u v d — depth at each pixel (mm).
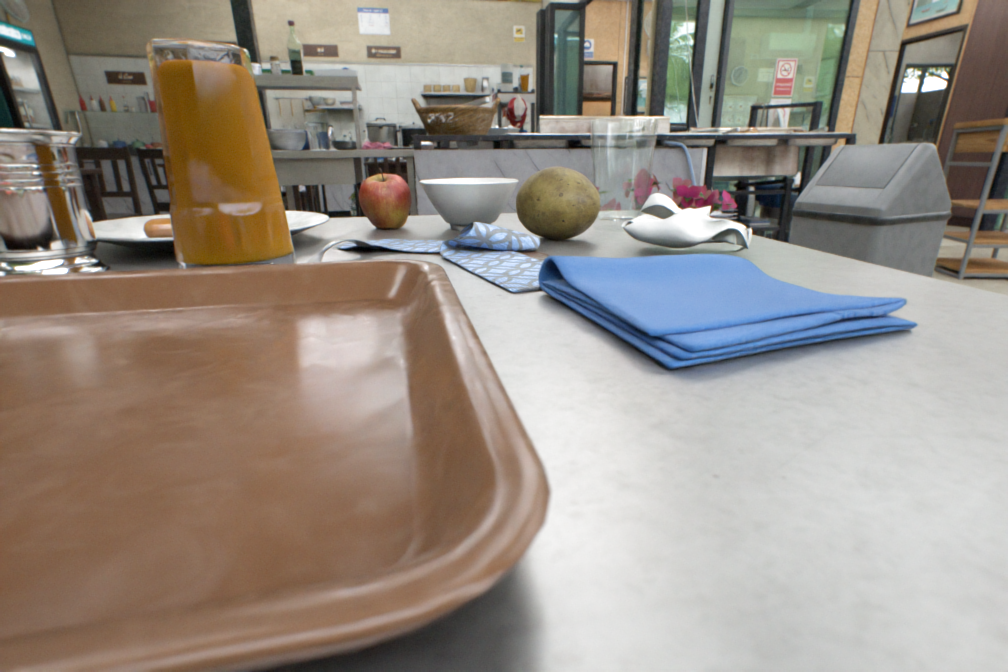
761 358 241
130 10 6794
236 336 267
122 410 191
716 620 107
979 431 178
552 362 238
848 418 187
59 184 389
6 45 4936
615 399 202
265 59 7180
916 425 182
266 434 173
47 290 305
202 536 127
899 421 184
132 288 313
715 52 4476
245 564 119
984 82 5806
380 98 7544
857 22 4568
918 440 172
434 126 2682
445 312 236
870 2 4532
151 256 492
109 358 239
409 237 589
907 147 1831
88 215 416
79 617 106
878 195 1811
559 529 133
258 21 7031
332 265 339
